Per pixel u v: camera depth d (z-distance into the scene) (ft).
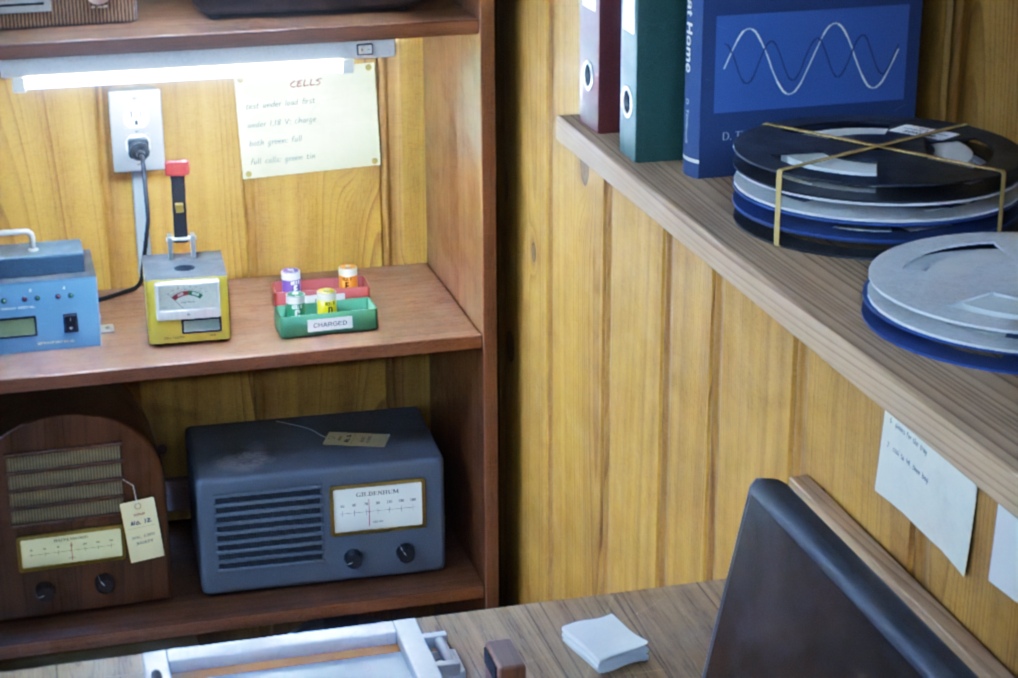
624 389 7.178
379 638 4.948
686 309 6.431
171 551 9.272
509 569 9.213
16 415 8.398
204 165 9.142
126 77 7.827
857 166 3.891
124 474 8.501
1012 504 2.838
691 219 4.075
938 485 4.747
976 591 4.617
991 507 4.506
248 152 9.167
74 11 7.915
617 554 7.461
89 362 8.208
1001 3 4.250
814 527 2.291
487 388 8.587
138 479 8.528
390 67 9.232
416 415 9.296
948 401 3.096
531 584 8.824
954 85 4.509
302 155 9.239
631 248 6.941
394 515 8.858
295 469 8.705
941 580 4.791
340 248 9.448
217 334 8.411
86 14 7.934
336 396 9.695
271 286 8.884
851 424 5.227
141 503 8.549
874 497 5.128
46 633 8.515
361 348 8.386
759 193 3.955
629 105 4.582
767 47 4.322
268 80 9.080
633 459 7.150
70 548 8.536
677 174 4.417
